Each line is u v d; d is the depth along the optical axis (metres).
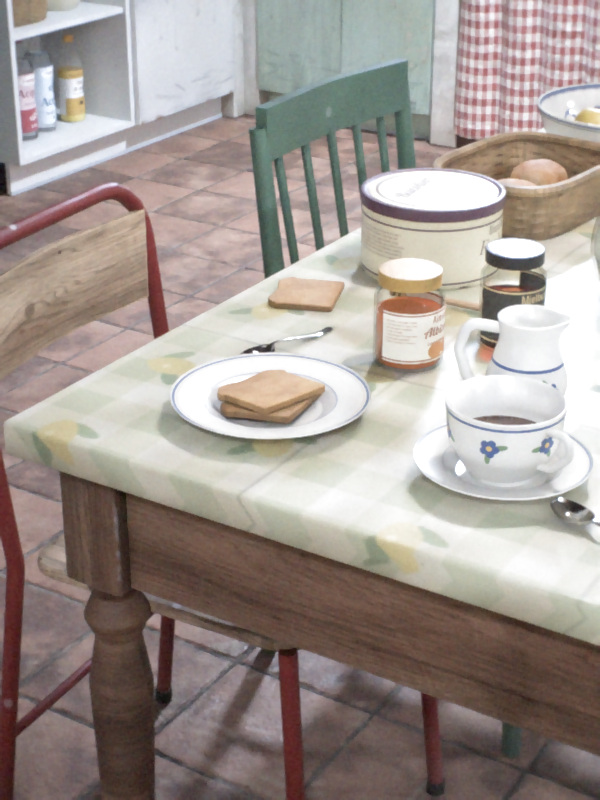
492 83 4.887
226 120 5.387
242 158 4.948
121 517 1.439
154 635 2.447
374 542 1.218
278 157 2.095
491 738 2.207
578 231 1.910
